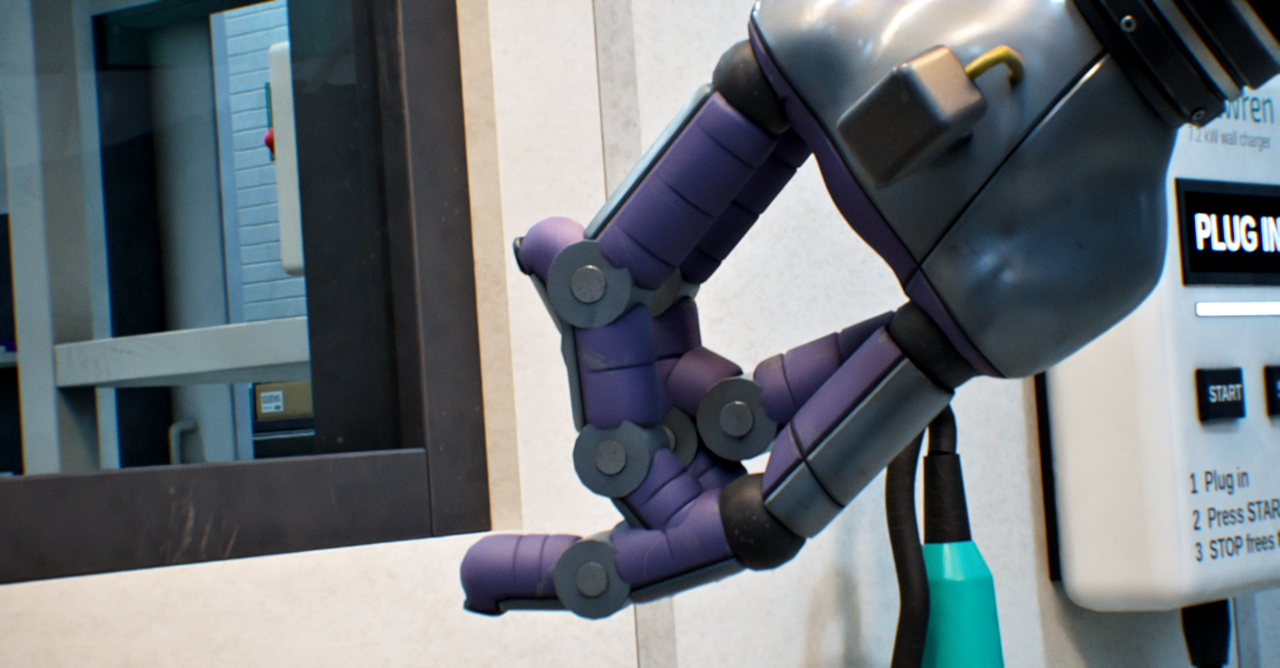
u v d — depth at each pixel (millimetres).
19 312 1764
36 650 1091
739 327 1494
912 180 587
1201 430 1701
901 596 1470
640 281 618
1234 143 1773
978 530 1678
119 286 5350
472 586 631
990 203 586
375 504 1281
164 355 1680
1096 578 1697
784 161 653
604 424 619
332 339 1354
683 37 1475
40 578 1121
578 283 618
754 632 1482
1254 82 599
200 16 5353
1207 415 1695
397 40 1324
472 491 1337
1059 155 586
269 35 12131
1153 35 585
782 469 607
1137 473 1679
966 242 588
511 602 630
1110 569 1691
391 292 1328
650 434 623
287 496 1236
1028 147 582
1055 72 584
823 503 607
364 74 1338
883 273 1616
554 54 1385
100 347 1718
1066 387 1709
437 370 1324
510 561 628
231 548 1206
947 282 589
